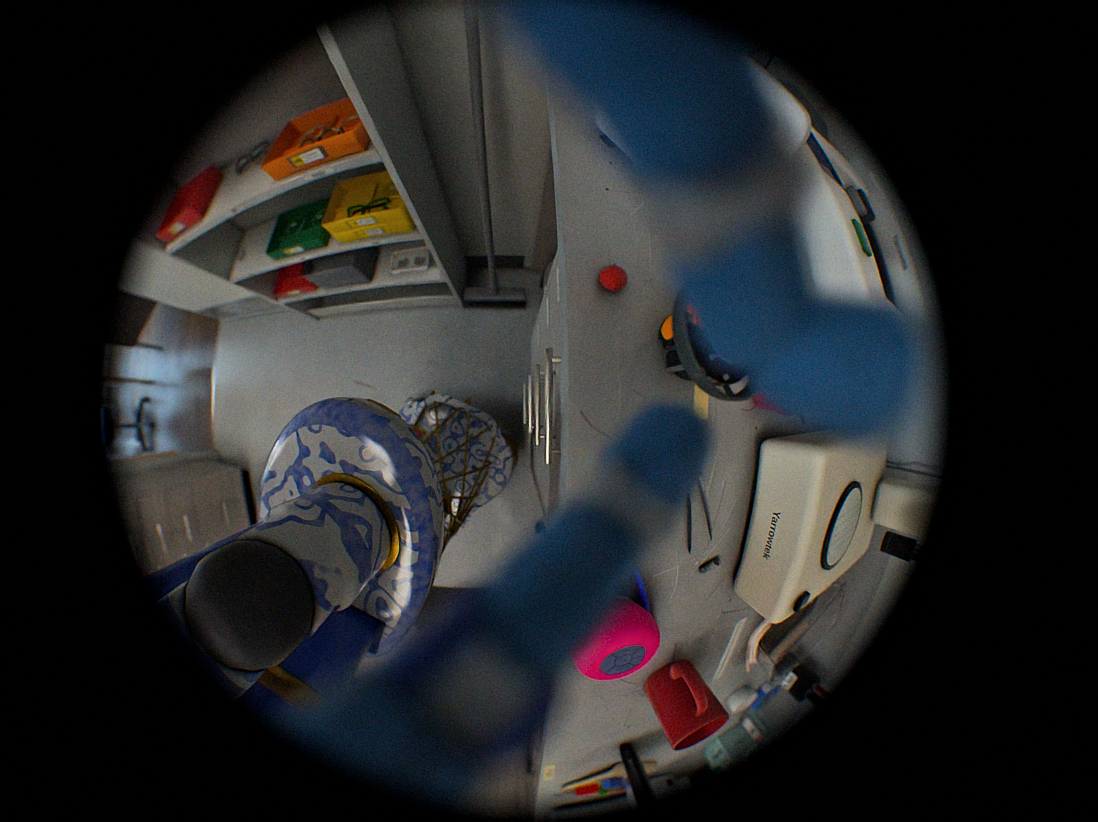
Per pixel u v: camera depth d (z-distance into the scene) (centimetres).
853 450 12.5
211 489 66.7
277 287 70.6
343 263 66.8
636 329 19.9
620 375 19.7
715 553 20.0
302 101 20.0
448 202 65.1
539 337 67.9
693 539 19.8
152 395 87.6
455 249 82.6
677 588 19.6
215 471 73.6
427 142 40.6
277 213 48.5
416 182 40.9
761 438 20.6
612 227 20.1
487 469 81.0
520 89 29.5
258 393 100.0
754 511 18.7
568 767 17.9
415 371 106.7
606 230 20.0
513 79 27.2
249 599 7.9
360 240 51.6
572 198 19.9
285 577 11.5
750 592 16.1
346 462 26.7
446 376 107.5
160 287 40.2
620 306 19.8
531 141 43.7
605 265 19.9
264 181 25.0
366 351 105.3
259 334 100.6
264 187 25.1
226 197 24.1
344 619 23.5
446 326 108.0
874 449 13.0
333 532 18.5
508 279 110.2
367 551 20.7
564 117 20.3
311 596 13.7
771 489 17.0
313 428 26.7
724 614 20.0
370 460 27.1
